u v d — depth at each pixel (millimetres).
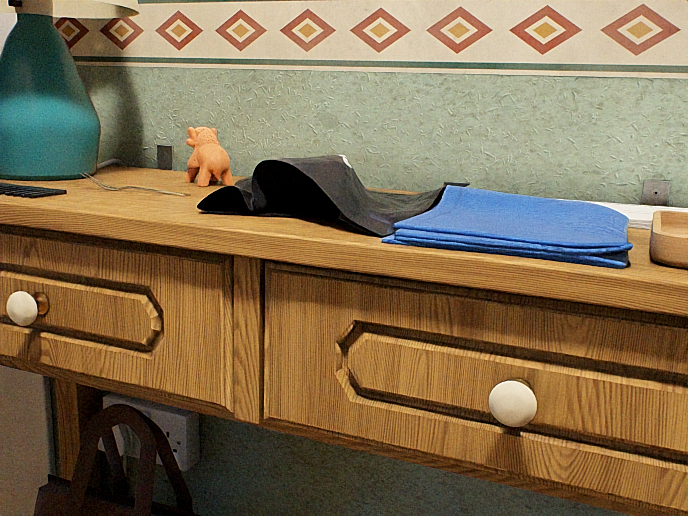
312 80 799
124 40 886
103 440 854
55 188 680
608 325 434
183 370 573
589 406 449
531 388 461
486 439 481
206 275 544
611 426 447
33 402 1070
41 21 726
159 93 883
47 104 712
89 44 908
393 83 763
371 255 473
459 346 481
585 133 698
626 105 678
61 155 728
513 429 477
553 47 692
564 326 445
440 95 746
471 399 480
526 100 713
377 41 760
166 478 1016
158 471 1019
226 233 515
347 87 785
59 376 661
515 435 473
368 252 474
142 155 913
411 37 745
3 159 719
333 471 900
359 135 791
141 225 544
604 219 517
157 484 1025
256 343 542
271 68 815
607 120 688
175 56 862
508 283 441
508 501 813
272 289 523
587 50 681
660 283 406
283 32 800
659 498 444
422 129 761
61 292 608
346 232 512
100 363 607
